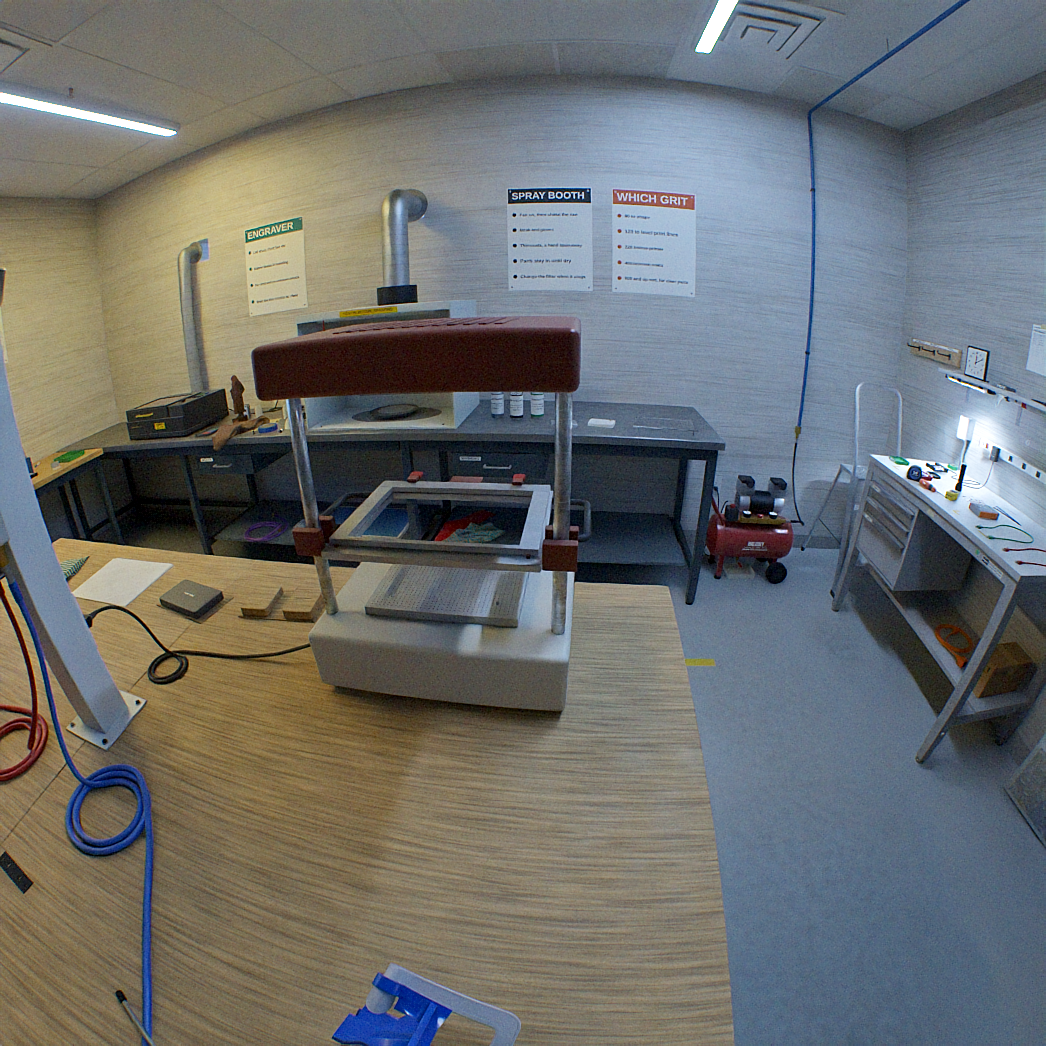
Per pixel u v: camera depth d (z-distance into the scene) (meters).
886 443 2.660
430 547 0.720
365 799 0.614
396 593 0.840
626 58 1.754
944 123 1.394
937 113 1.389
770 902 1.078
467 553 0.716
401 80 2.001
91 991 0.264
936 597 1.946
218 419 2.854
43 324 2.356
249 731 0.709
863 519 2.132
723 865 1.234
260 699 0.779
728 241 2.338
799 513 2.969
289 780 0.630
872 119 1.761
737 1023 0.752
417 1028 0.269
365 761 0.677
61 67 0.889
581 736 0.725
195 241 2.645
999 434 1.567
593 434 2.221
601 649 0.914
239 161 2.378
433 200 2.450
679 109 2.025
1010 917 0.720
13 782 0.487
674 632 0.949
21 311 2.125
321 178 2.425
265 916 0.427
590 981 0.379
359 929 0.433
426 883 0.500
